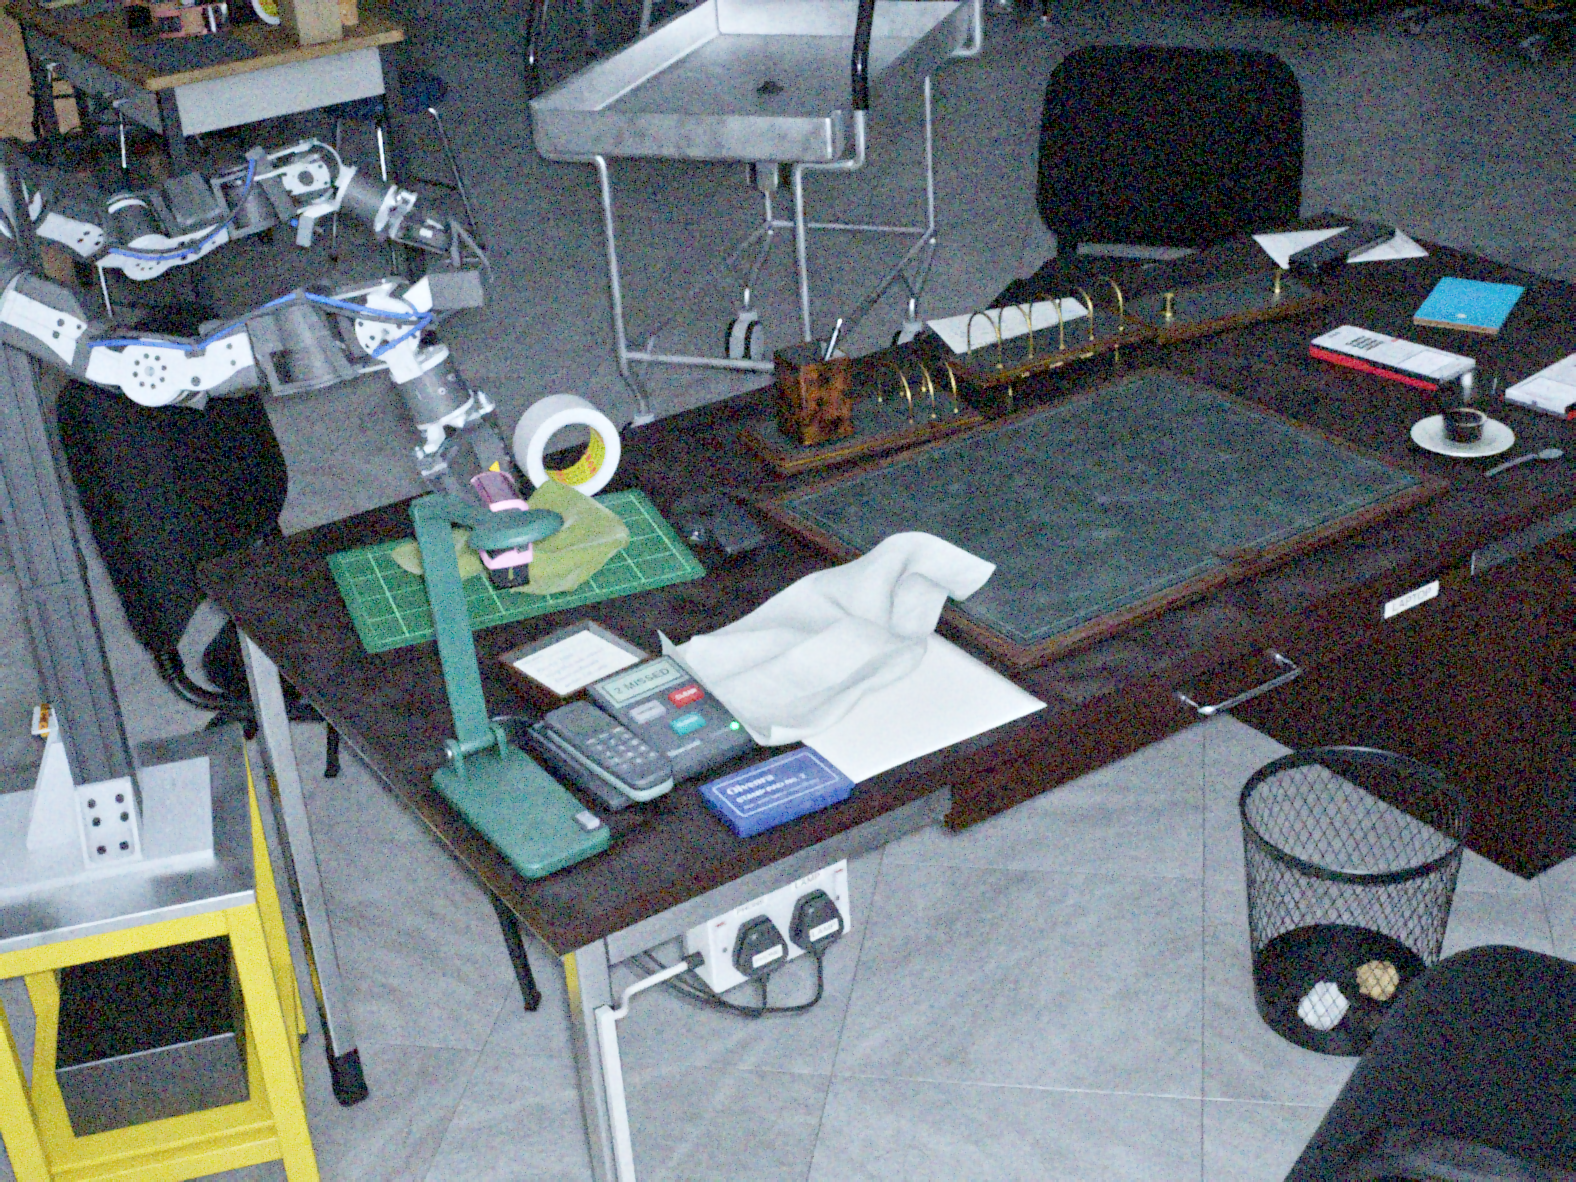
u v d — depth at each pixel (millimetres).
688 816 1779
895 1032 2657
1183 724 2037
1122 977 2725
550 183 6111
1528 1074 1792
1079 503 2236
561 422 2313
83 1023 2372
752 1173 2447
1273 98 3646
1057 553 2136
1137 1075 2556
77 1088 2318
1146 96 3754
